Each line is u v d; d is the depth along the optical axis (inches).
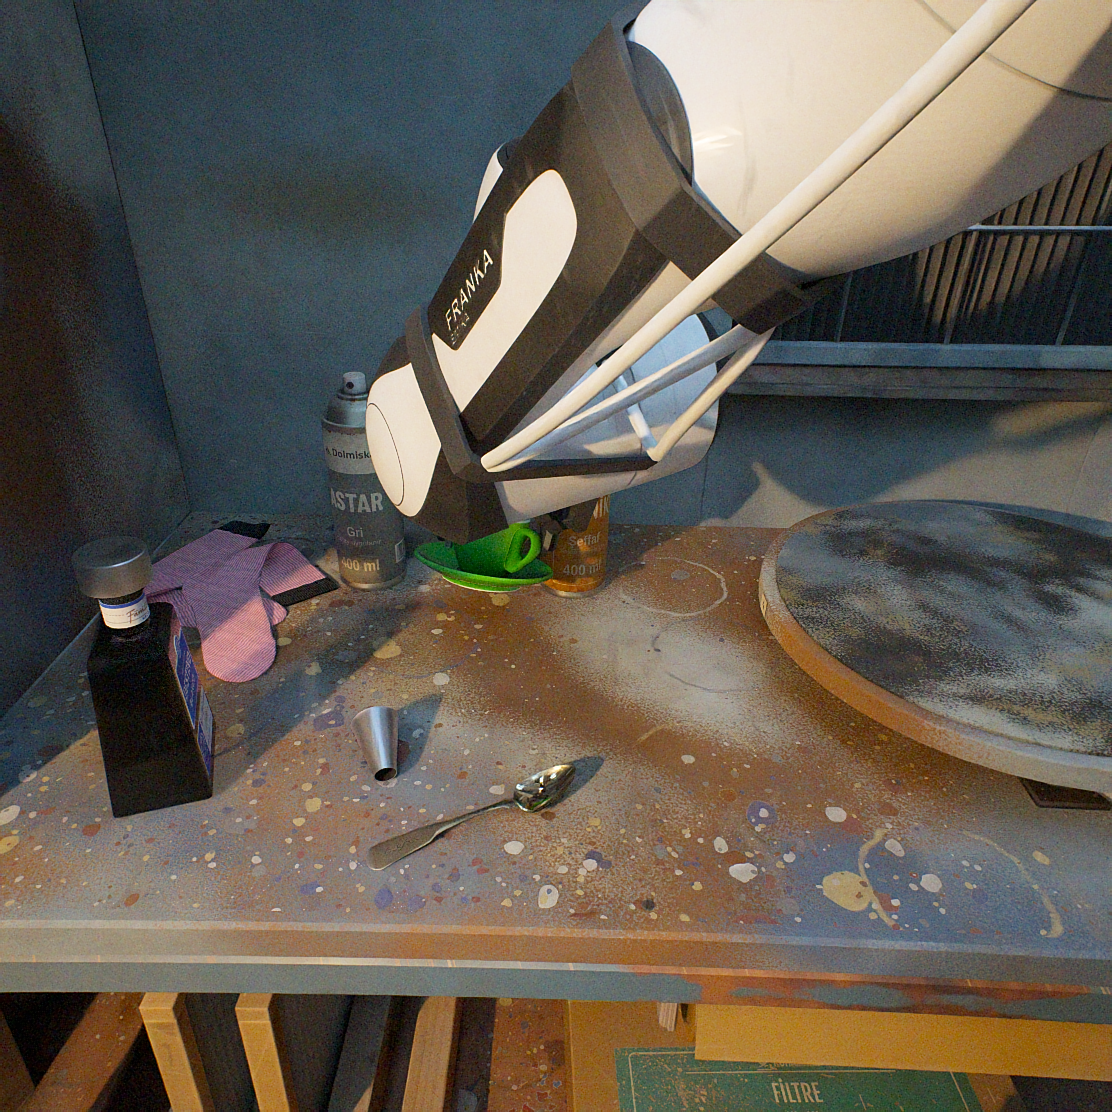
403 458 14.33
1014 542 30.09
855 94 7.48
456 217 31.28
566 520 25.78
